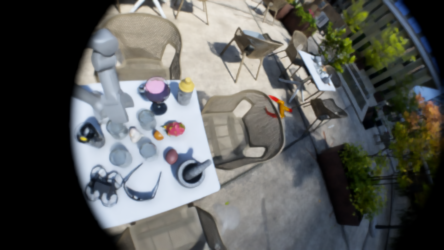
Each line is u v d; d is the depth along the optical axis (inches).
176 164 23.87
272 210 62.63
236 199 55.16
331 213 87.37
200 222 30.65
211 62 74.76
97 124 17.41
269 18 154.40
